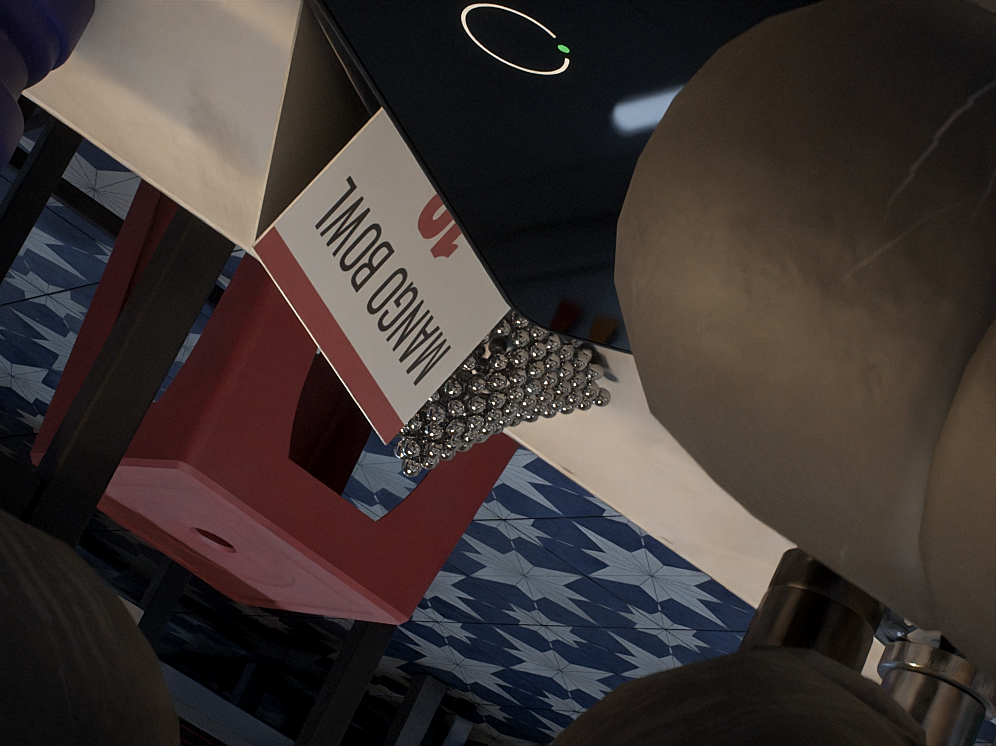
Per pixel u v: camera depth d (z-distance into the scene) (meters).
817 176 0.066
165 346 1.359
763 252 0.066
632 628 3.633
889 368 0.064
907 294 0.063
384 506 3.625
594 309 0.470
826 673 0.087
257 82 0.591
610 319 0.471
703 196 0.068
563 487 3.209
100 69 0.625
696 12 0.358
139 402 1.349
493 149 0.428
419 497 2.240
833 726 0.080
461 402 0.625
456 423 0.626
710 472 0.071
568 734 0.083
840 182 0.065
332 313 0.547
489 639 4.027
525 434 0.728
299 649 4.681
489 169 0.436
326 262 0.536
